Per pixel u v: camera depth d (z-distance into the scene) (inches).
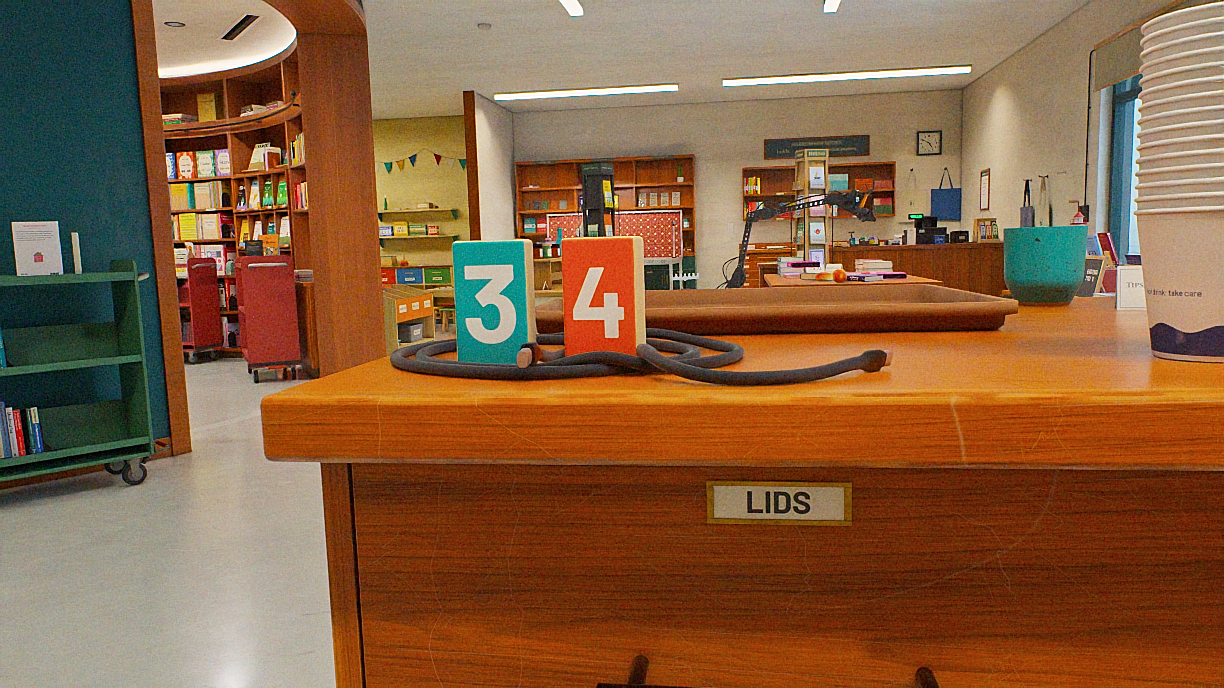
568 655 19.97
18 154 147.71
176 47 295.82
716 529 19.10
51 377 153.27
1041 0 267.64
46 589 102.87
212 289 322.37
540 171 458.22
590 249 21.65
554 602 19.86
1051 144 305.09
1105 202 266.62
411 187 470.65
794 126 437.66
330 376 21.73
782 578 19.02
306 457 19.06
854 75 371.37
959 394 16.97
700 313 28.43
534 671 20.15
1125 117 260.70
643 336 22.40
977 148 399.42
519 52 318.20
